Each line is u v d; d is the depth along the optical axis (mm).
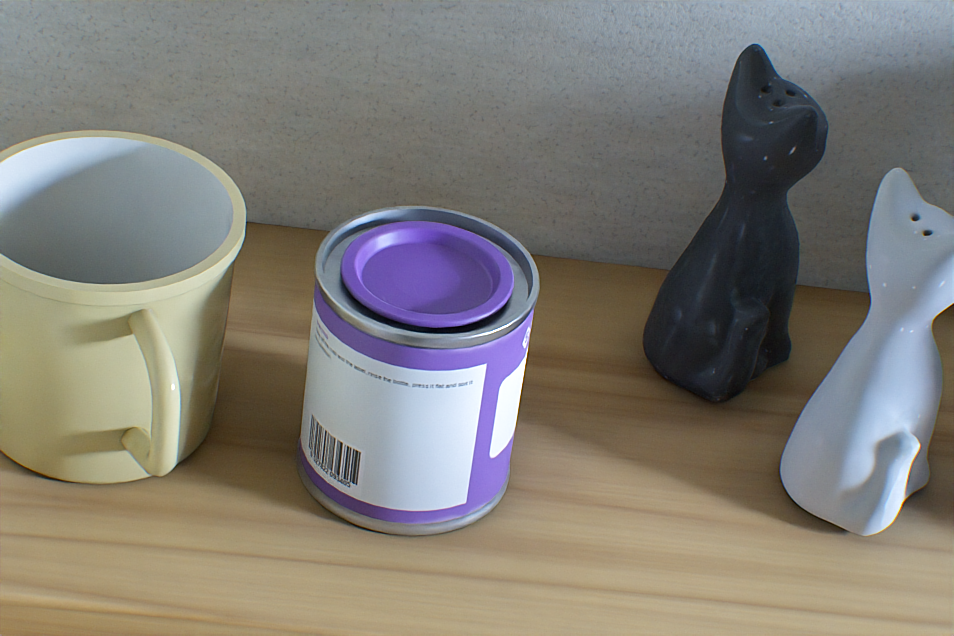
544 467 799
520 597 751
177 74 862
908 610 764
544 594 753
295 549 757
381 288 744
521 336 743
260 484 779
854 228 887
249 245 878
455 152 876
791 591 766
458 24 846
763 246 813
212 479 778
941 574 779
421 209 773
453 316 731
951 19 836
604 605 752
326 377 748
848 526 784
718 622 751
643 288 882
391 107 866
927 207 747
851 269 897
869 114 859
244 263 869
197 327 747
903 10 835
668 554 773
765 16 839
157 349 716
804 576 772
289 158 880
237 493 774
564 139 871
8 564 739
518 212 889
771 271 819
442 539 767
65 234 797
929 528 796
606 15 841
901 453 769
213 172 772
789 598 763
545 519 780
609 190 882
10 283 724
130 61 860
